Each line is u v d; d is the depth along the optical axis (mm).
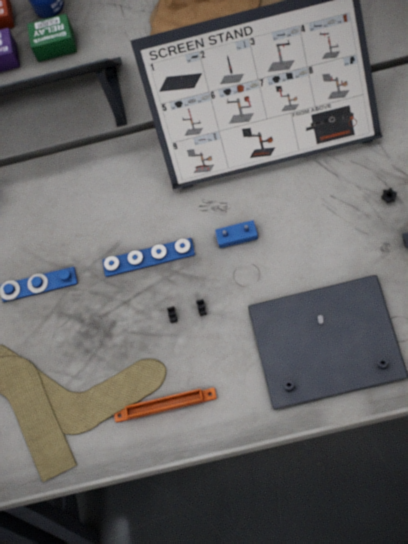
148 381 1896
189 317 1941
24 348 1968
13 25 2295
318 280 1932
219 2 2222
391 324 1861
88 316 1975
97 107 2177
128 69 2206
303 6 1879
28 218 2088
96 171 2110
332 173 2023
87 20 2280
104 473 1840
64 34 2200
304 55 1928
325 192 2008
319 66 1942
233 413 1849
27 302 2008
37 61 2253
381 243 1944
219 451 1824
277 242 1978
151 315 1955
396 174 2000
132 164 2104
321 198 2003
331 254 1950
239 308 1933
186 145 2006
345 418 1814
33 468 1864
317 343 1867
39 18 2303
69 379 1926
